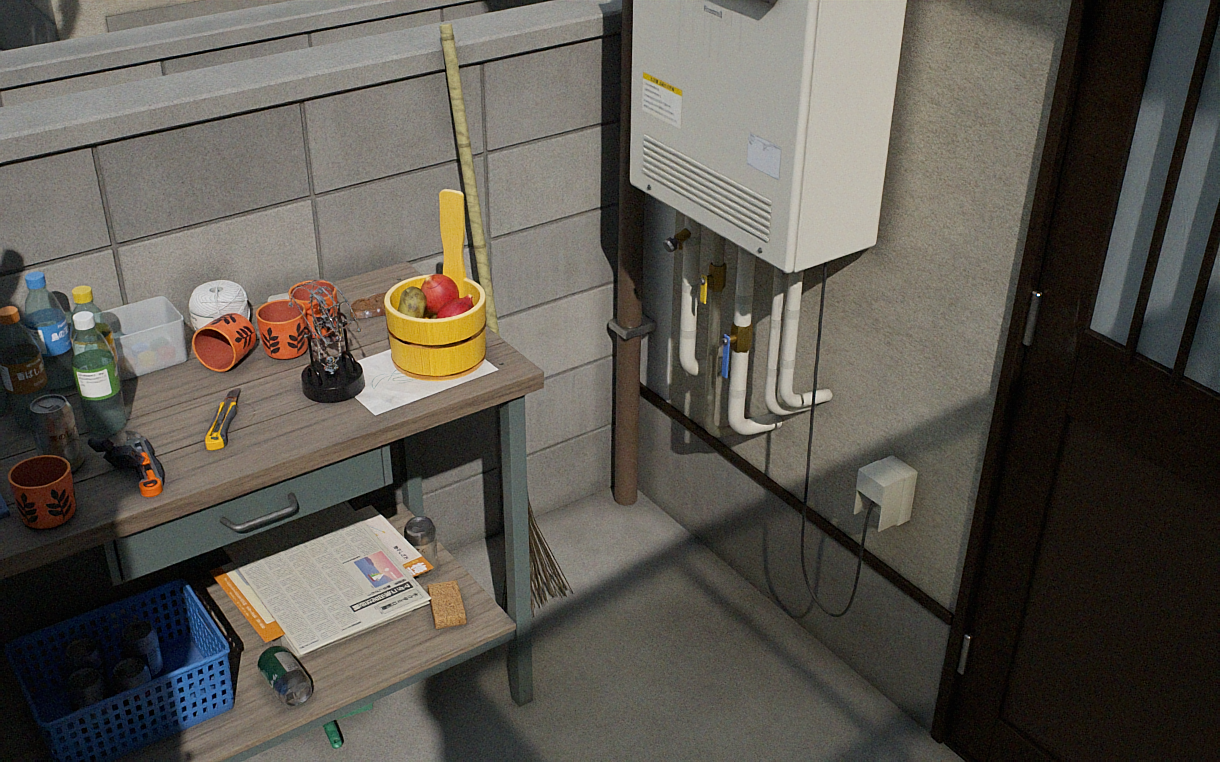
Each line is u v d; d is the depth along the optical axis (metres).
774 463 3.003
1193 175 1.962
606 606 3.154
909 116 2.356
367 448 2.310
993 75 2.178
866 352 2.636
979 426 2.442
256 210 2.613
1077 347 2.214
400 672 2.640
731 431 2.992
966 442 2.482
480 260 2.808
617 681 2.950
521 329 3.123
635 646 3.042
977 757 2.741
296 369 2.467
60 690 2.590
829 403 2.779
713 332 2.819
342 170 2.673
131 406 2.361
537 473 3.362
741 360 2.767
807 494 2.762
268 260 2.669
